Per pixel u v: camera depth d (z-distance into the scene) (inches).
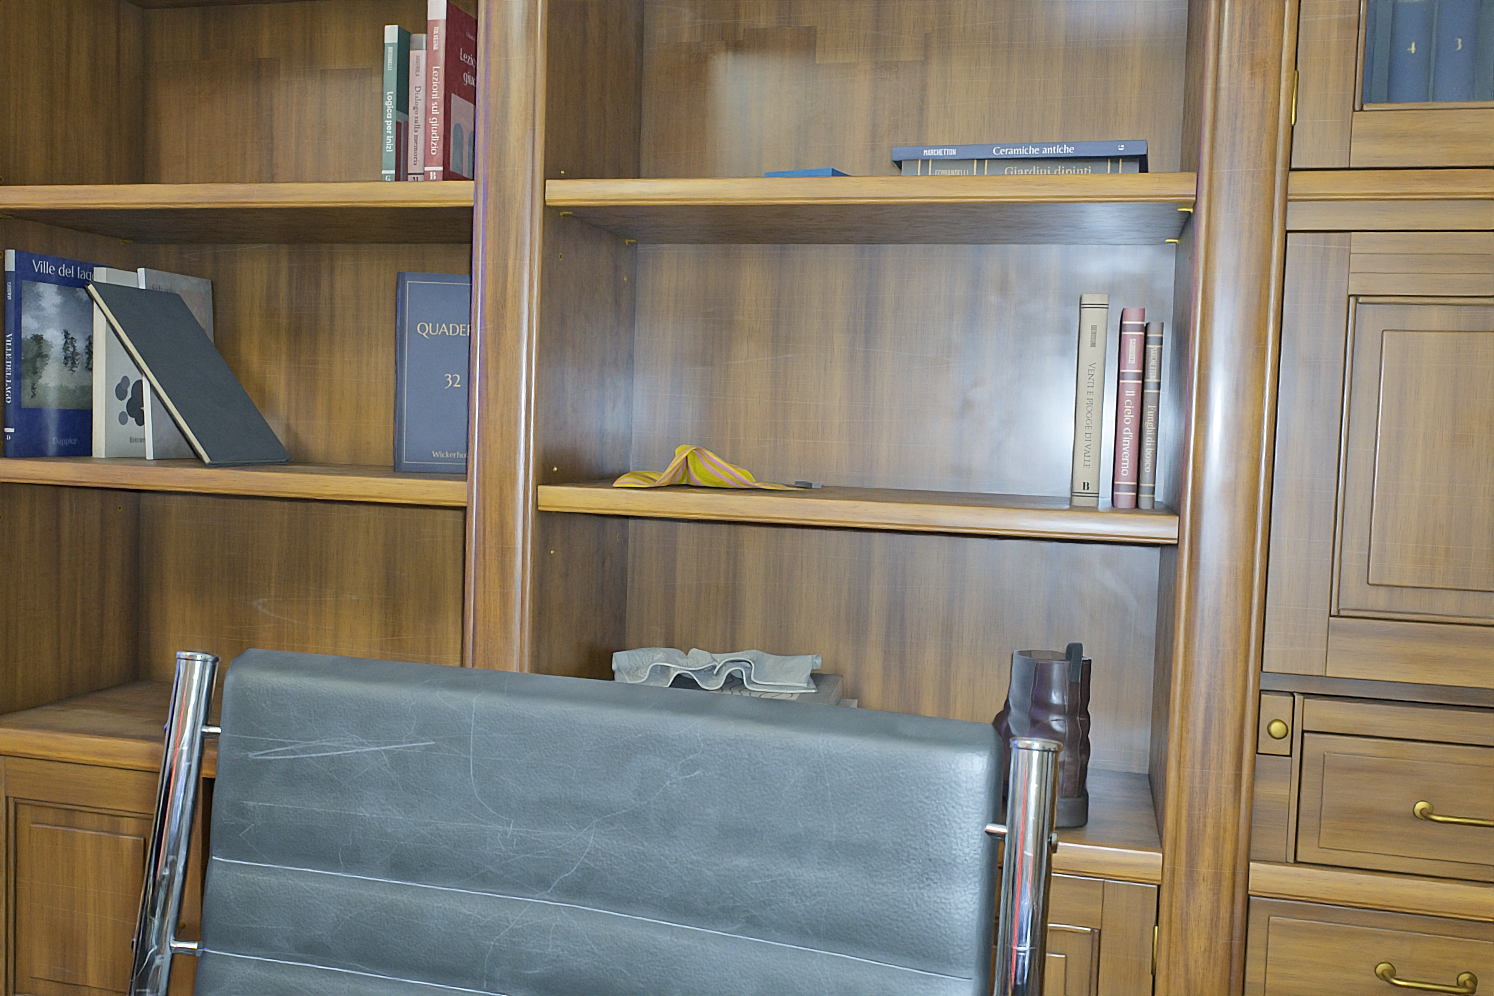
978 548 70.15
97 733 69.39
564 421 64.90
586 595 68.91
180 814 30.36
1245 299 53.64
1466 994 52.13
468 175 69.08
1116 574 68.49
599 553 70.47
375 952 29.50
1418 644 53.17
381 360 78.12
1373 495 53.51
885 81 70.19
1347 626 53.78
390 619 78.76
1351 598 54.08
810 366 71.89
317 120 78.40
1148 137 67.12
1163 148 66.97
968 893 25.34
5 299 71.51
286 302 79.47
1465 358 52.43
